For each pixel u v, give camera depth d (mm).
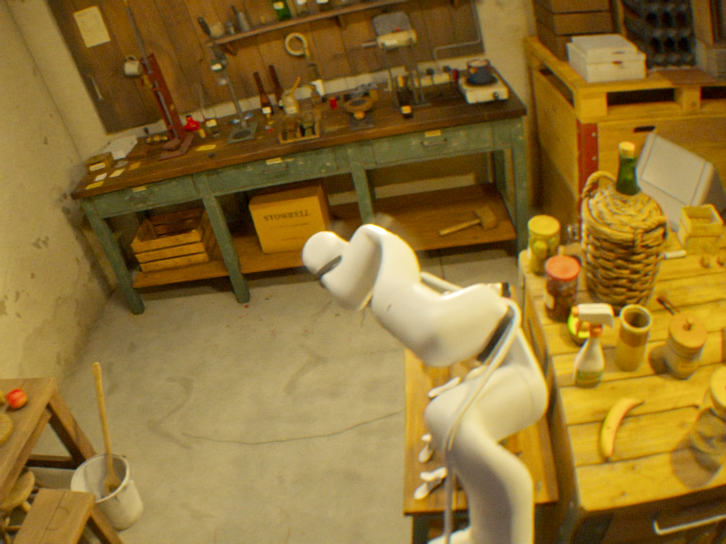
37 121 3220
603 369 873
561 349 974
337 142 2287
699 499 567
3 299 2827
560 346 981
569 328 964
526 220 2126
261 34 2644
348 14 2400
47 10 3007
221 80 2519
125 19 2856
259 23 2611
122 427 2705
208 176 2684
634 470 683
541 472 877
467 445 533
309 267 947
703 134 1254
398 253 767
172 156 2814
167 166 2753
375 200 2916
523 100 2272
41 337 3052
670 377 748
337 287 879
